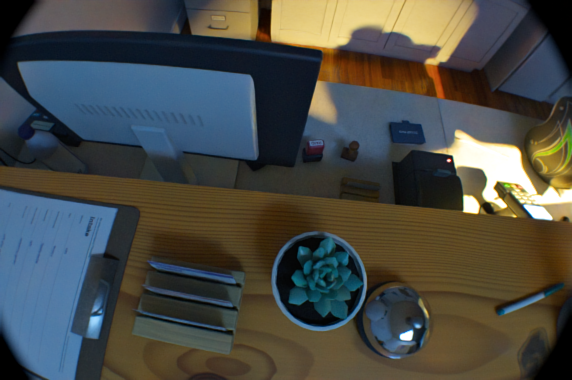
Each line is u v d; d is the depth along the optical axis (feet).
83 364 0.874
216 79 1.161
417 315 0.875
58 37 0.999
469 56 5.874
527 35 5.038
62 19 2.735
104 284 0.960
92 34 1.004
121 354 0.910
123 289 0.994
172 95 1.235
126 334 0.937
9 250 0.991
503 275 1.105
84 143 2.418
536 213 1.888
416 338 0.856
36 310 0.921
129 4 4.077
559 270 1.126
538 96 6.153
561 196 2.563
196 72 1.143
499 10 4.653
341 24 5.591
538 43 4.776
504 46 5.850
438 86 6.244
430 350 0.981
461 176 2.548
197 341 0.870
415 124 2.671
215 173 2.344
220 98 1.229
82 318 0.908
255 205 1.152
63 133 2.247
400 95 2.865
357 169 2.497
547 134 2.337
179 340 0.866
